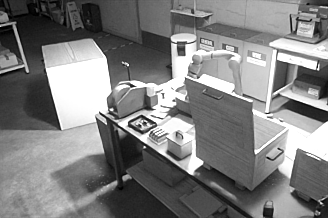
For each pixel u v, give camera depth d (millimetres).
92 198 2577
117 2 6258
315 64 2935
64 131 3501
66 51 3528
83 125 3591
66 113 3451
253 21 3999
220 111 1341
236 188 1527
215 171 1643
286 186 1521
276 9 3697
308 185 1384
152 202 2503
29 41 6742
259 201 1447
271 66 3294
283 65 3764
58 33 7190
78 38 6740
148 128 2000
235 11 4155
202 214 2116
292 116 3518
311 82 3338
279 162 1578
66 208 2497
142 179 2485
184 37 4039
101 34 6919
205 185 1562
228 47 3933
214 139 1519
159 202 2499
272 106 3738
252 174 1407
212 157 1584
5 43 6707
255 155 1348
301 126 3333
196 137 1622
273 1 3689
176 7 4999
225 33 3977
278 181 1554
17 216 2451
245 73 3877
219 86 2200
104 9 6749
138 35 6116
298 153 1361
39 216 2439
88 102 3494
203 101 1395
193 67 1874
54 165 2982
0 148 3278
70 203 2542
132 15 6023
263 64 3623
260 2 3824
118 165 2520
